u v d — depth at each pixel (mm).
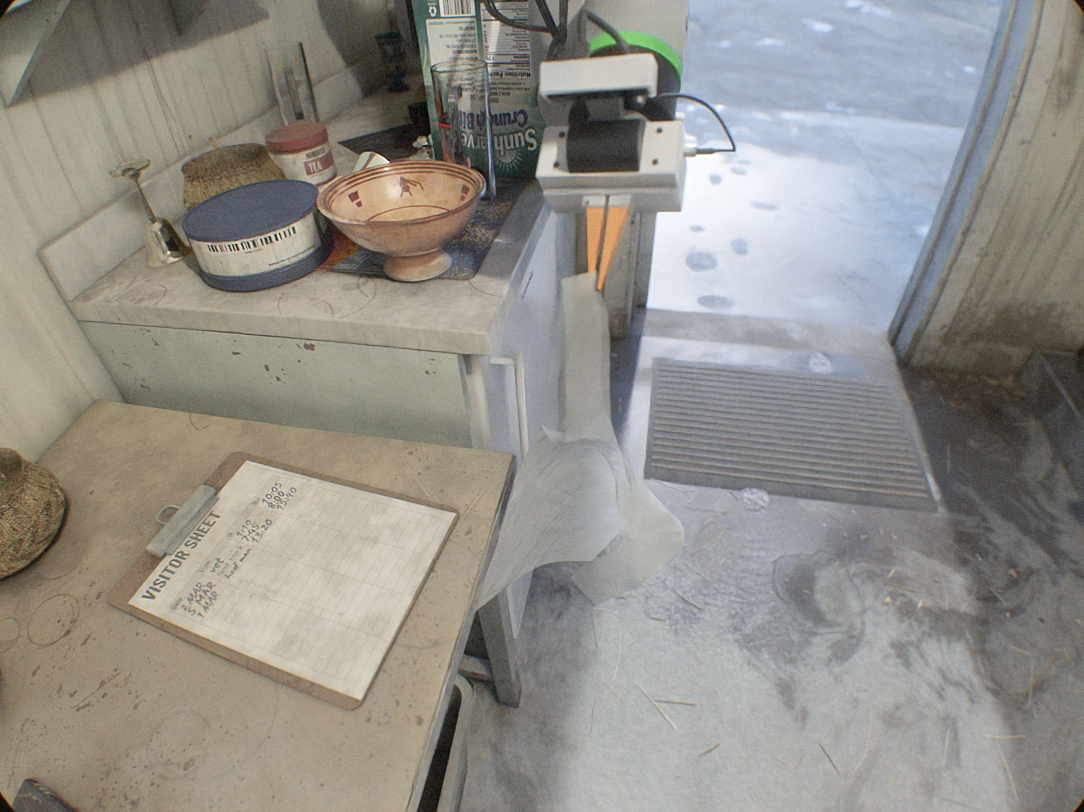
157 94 827
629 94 435
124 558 592
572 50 576
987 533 1432
